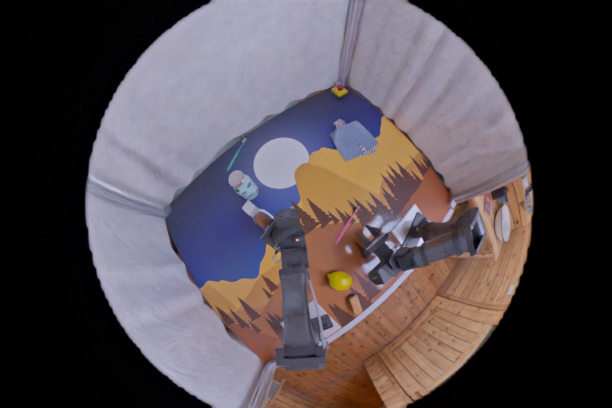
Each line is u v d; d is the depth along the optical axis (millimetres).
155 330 226
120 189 355
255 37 349
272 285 637
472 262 1054
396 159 761
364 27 425
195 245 665
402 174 744
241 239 676
